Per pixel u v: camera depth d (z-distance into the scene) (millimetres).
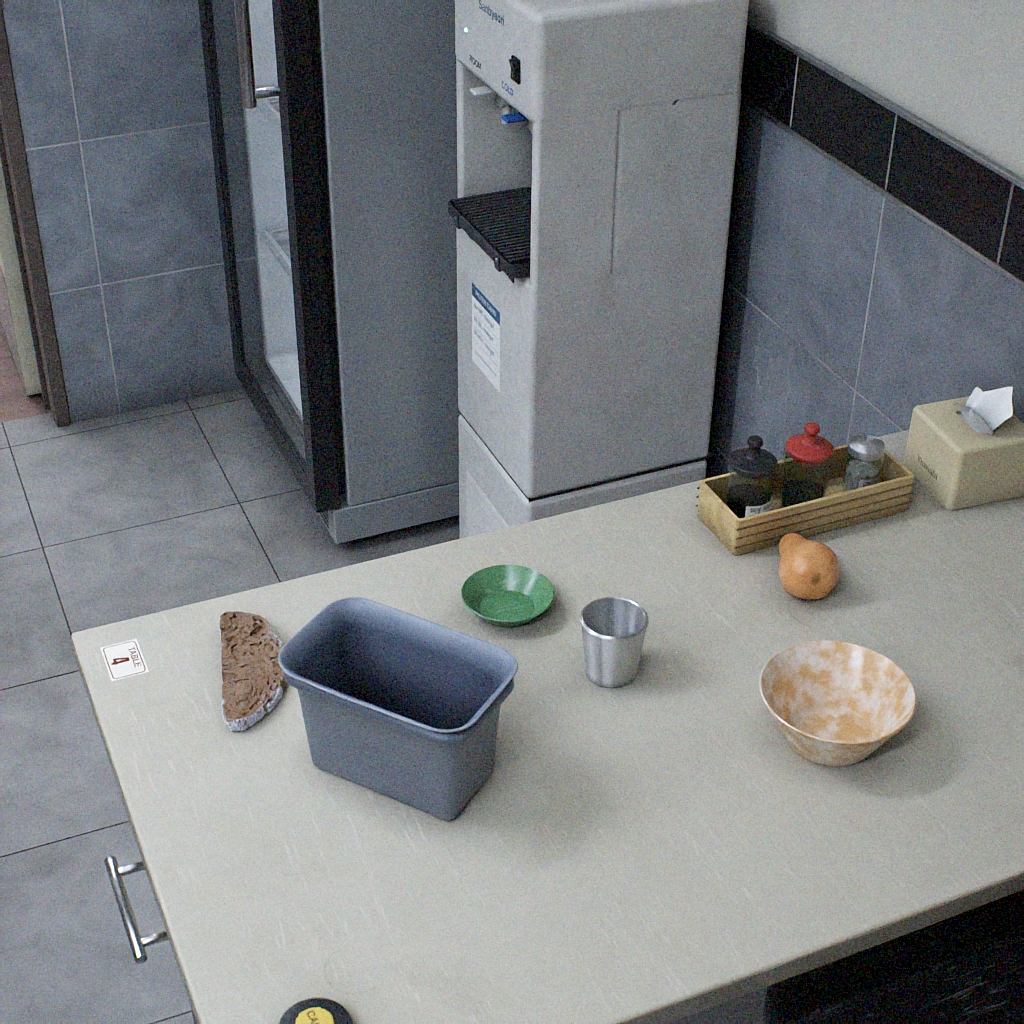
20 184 3167
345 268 2776
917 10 2062
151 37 3117
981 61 1970
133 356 3480
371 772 1537
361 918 1428
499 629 1766
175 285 3429
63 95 3109
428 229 2800
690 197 2477
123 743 1611
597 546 1895
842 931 1420
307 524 3204
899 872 1478
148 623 1768
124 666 1708
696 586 1833
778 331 2564
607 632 1715
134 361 3487
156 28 3112
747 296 2631
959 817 1536
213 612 1786
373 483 3053
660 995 1361
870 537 1915
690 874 1475
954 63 2019
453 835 1513
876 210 2238
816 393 2500
